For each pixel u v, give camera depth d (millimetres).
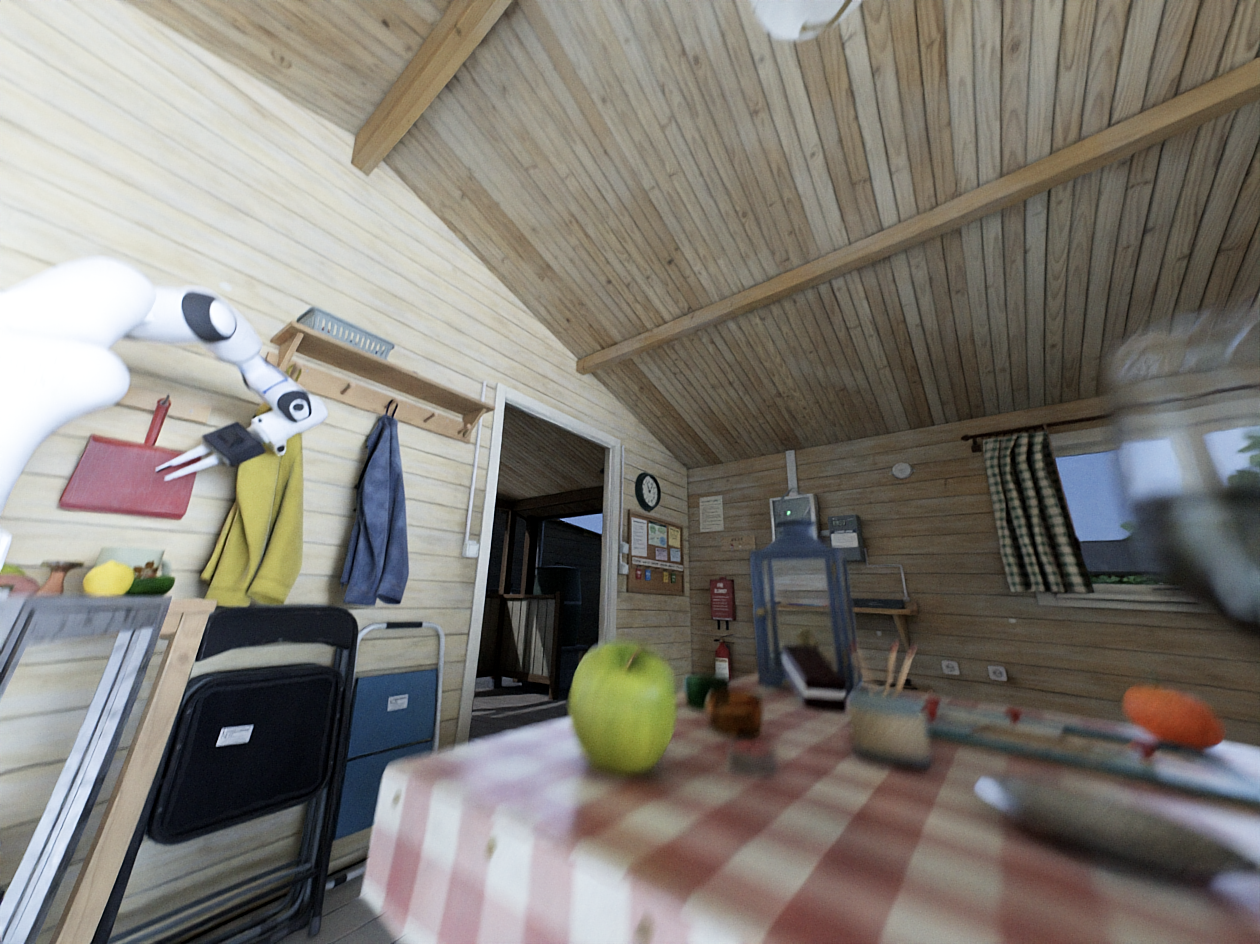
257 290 1744
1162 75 1586
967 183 1869
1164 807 406
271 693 1482
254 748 1418
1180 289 2112
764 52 1644
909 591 2911
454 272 2438
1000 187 1818
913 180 1884
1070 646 2478
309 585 1713
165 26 1709
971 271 2150
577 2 1634
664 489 3757
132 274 924
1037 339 2394
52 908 1262
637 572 3213
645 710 363
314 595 1720
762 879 244
